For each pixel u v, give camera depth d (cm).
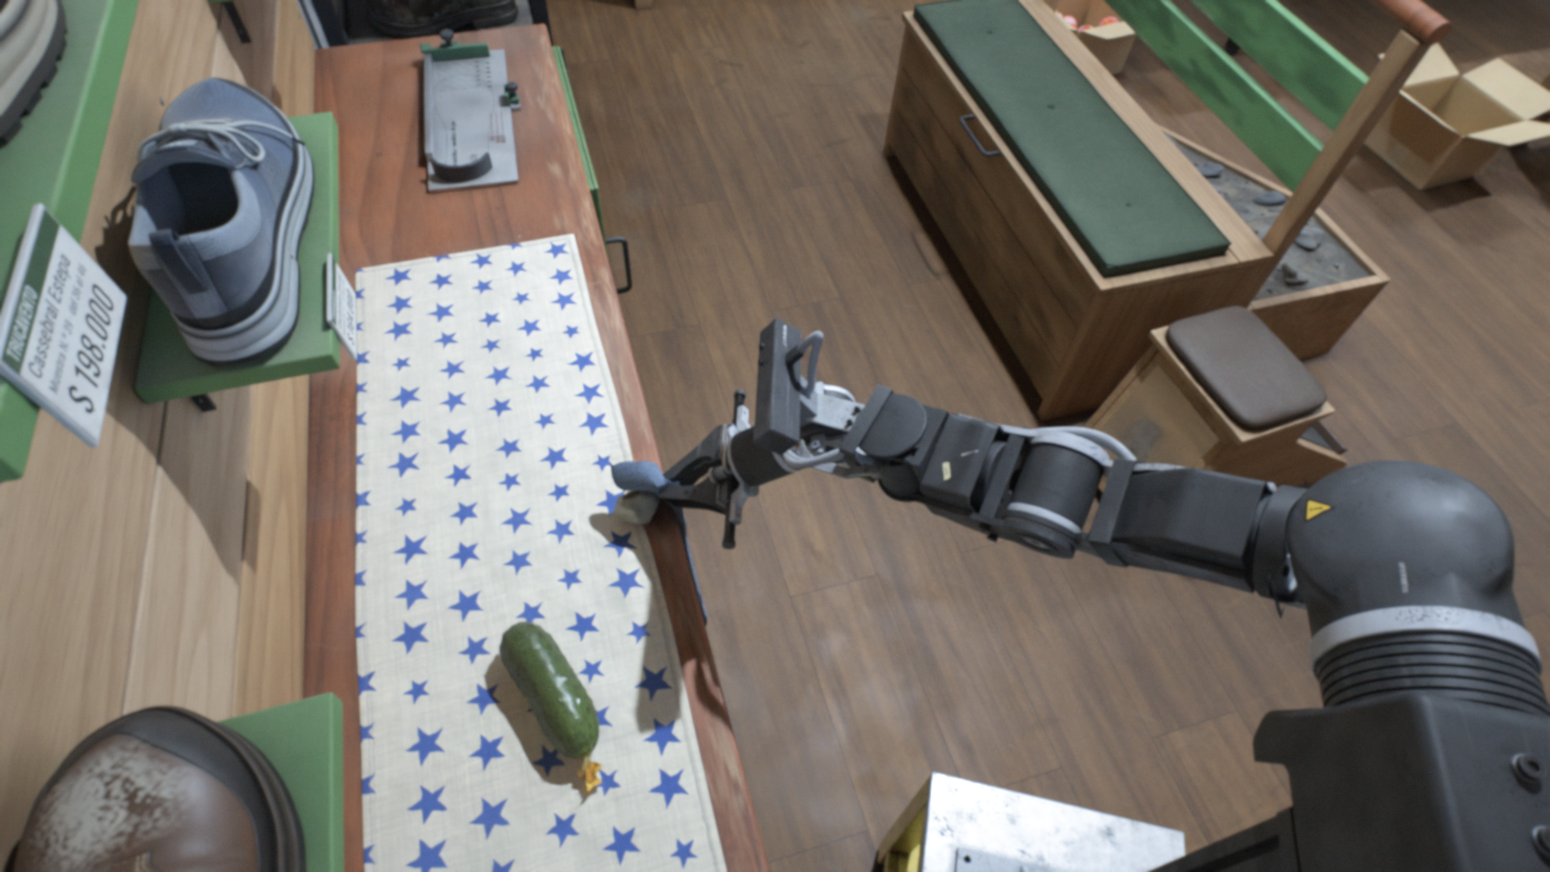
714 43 294.6
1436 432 207.6
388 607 85.7
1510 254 247.7
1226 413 157.7
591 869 72.8
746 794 77.0
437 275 113.0
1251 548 54.3
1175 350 166.4
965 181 216.0
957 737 159.7
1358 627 46.3
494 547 90.2
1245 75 176.2
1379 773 41.1
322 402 100.3
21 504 46.9
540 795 76.1
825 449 78.1
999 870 103.1
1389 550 47.8
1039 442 66.8
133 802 39.1
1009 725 161.4
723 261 231.7
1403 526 48.2
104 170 63.8
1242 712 164.9
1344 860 42.3
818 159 259.5
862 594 175.9
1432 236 250.9
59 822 38.6
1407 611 45.0
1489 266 244.2
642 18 302.0
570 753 75.6
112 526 55.1
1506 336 228.0
